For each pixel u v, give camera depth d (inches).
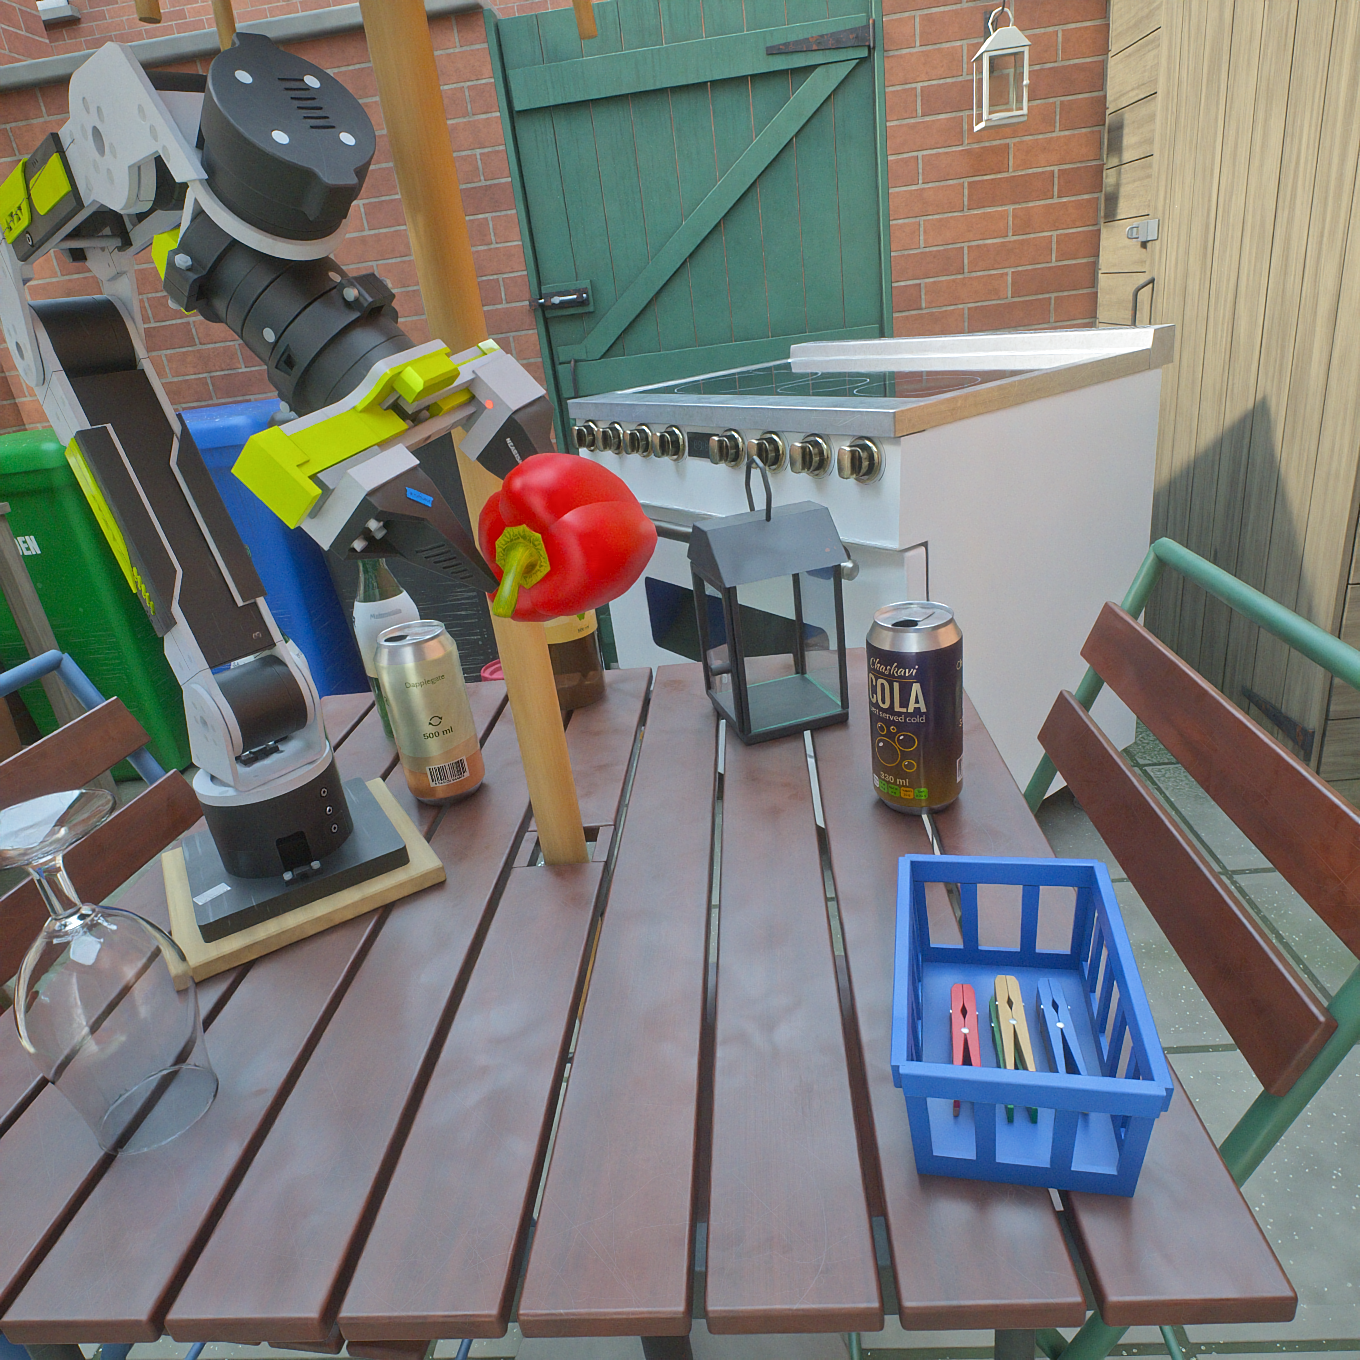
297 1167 17.88
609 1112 18.20
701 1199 27.41
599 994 21.35
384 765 34.04
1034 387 54.77
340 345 15.84
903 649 24.46
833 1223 15.49
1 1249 16.96
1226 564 71.85
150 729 99.87
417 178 20.06
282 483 14.12
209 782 25.50
